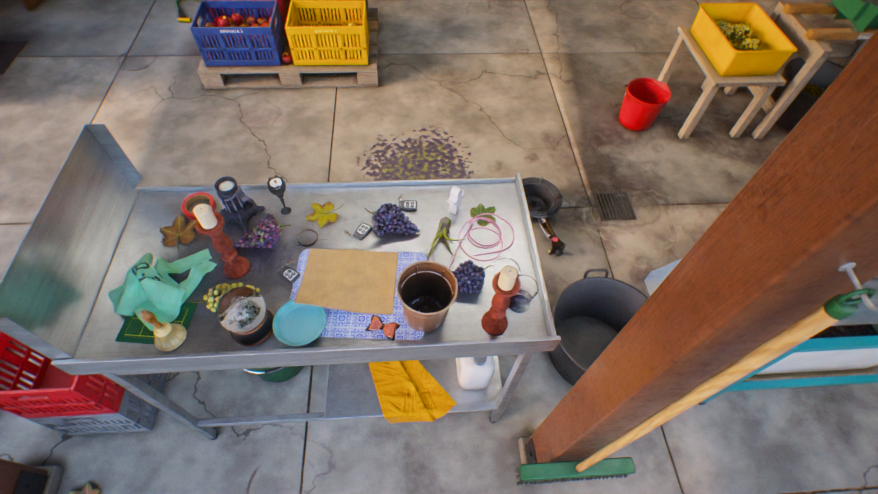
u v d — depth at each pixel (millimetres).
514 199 1608
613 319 2277
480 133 3081
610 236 2638
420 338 1307
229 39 3034
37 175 2743
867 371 2097
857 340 1617
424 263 1264
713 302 708
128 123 3017
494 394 1896
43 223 1155
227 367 1325
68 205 1243
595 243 2606
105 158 1403
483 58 3554
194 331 1295
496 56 3575
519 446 1965
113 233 1429
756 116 3280
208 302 1286
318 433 1989
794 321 699
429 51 3581
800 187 544
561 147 3033
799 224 548
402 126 3093
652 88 3114
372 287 1386
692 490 1915
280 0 3217
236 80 3270
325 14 3308
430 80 3380
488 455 1963
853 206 481
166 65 3370
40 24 3601
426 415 1844
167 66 3364
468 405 1868
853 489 1944
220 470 1895
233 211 1461
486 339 1237
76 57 3386
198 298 1353
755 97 2913
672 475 1944
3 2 3754
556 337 1247
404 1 3978
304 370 2141
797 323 628
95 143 1360
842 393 2169
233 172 2810
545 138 3076
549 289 2428
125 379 1352
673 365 834
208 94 3206
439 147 2993
